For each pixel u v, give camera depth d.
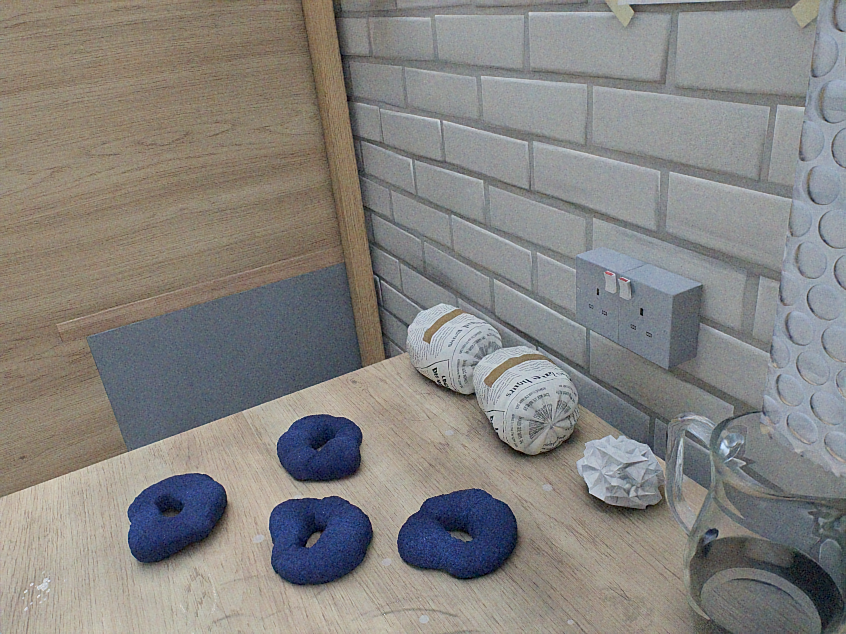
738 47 0.577
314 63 1.275
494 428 0.819
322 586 0.665
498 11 0.851
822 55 0.519
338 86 1.285
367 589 0.656
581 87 0.759
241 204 1.319
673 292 0.677
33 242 1.170
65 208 1.176
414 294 1.346
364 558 0.692
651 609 0.603
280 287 1.418
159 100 1.187
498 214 0.990
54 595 0.691
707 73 0.611
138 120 1.182
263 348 1.449
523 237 0.951
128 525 0.774
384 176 1.301
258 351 1.446
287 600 0.655
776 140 0.573
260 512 0.770
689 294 0.683
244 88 1.247
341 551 0.663
